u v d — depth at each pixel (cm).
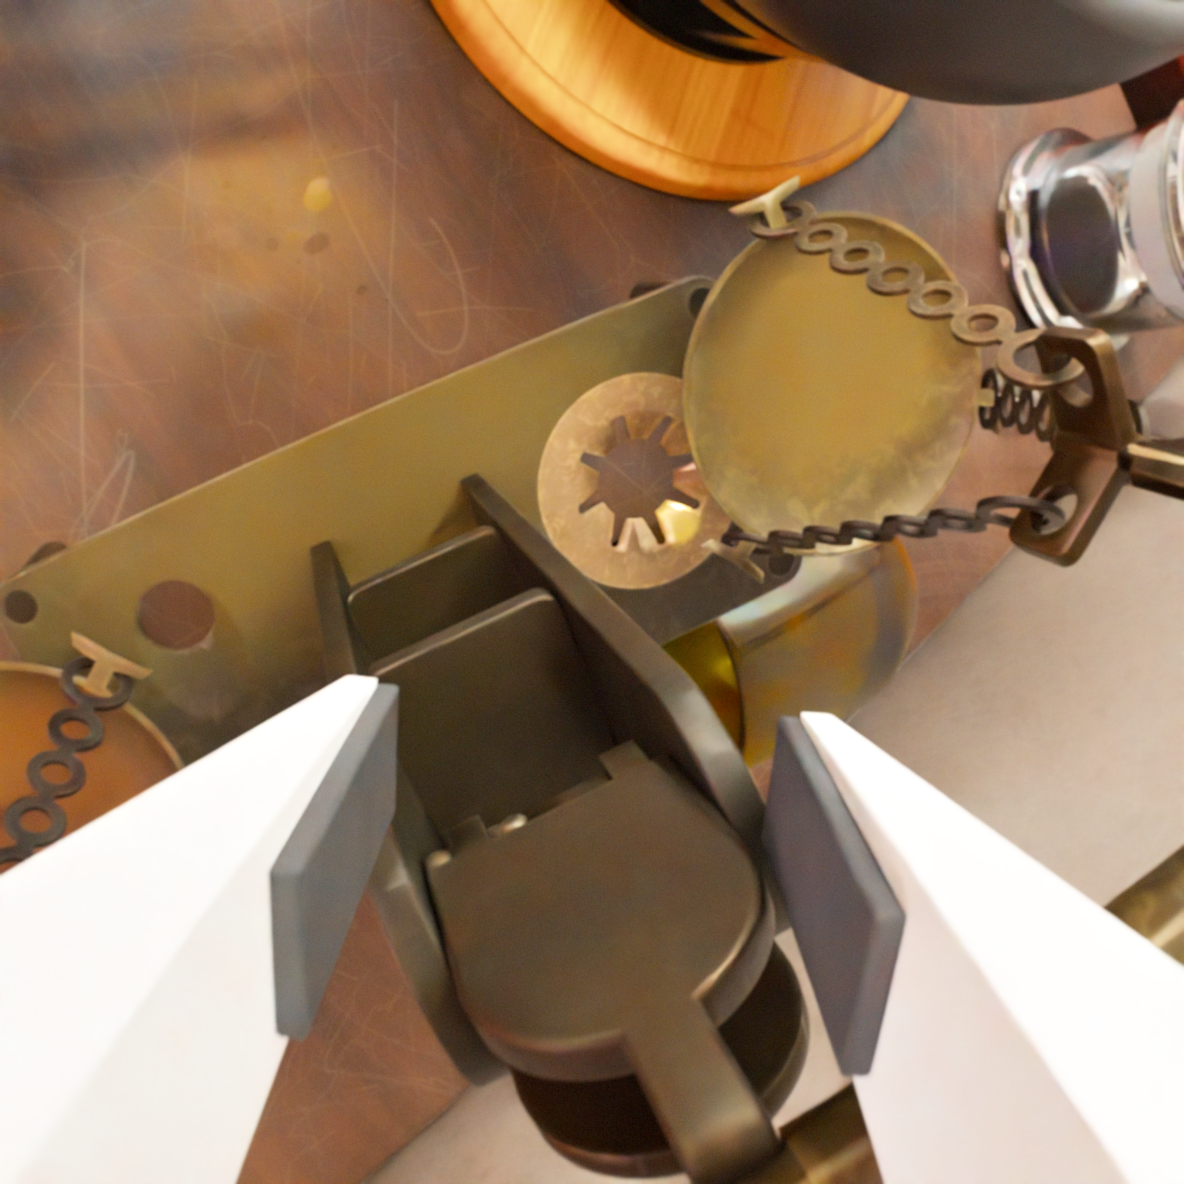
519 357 19.3
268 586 19.1
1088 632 35.8
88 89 25.4
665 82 31.6
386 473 19.2
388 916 8.6
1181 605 33.8
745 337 18.4
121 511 26.8
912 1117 5.1
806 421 19.3
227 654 19.4
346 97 28.6
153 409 27.0
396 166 29.5
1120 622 35.1
